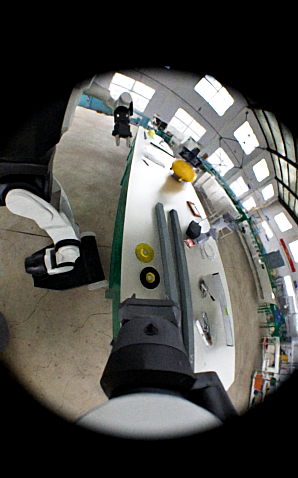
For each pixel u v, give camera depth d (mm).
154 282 451
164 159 1348
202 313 533
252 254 4500
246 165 8270
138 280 426
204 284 637
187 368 57
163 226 573
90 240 933
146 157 1011
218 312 618
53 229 330
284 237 11271
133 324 105
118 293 412
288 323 8224
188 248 684
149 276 459
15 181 118
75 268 825
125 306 172
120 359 62
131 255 453
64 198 320
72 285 763
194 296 553
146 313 150
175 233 634
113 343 90
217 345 505
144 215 589
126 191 675
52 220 264
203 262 722
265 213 14466
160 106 4458
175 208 807
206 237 725
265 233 14571
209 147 7460
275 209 12540
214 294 661
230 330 553
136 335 86
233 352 563
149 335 87
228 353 530
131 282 408
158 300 190
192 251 697
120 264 444
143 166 864
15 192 125
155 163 1060
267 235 14211
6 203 123
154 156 1185
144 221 570
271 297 3265
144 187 709
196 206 1089
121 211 681
